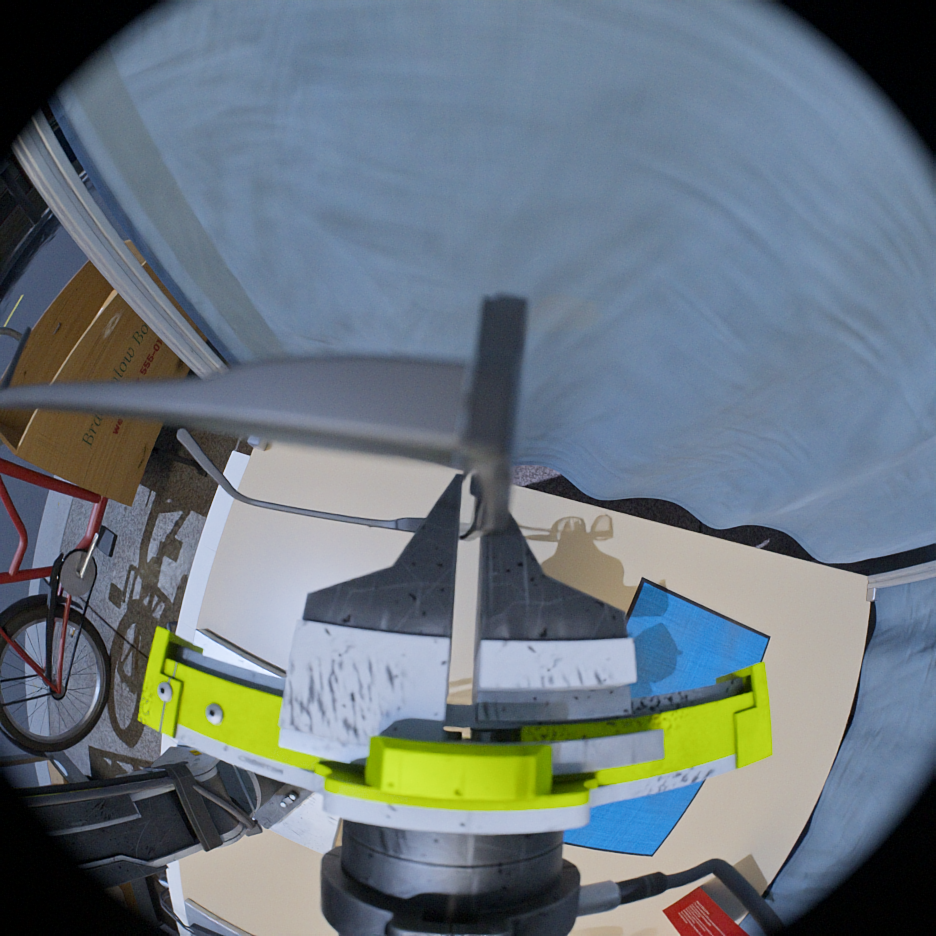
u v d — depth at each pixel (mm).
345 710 71
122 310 640
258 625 343
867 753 196
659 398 211
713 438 234
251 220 154
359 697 73
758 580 354
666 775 68
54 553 1047
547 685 76
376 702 72
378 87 78
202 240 170
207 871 208
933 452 125
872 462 162
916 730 132
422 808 51
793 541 1097
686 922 150
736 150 74
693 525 1128
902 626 254
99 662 851
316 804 266
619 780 69
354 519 157
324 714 69
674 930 171
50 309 645
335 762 70
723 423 210
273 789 232
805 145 53
